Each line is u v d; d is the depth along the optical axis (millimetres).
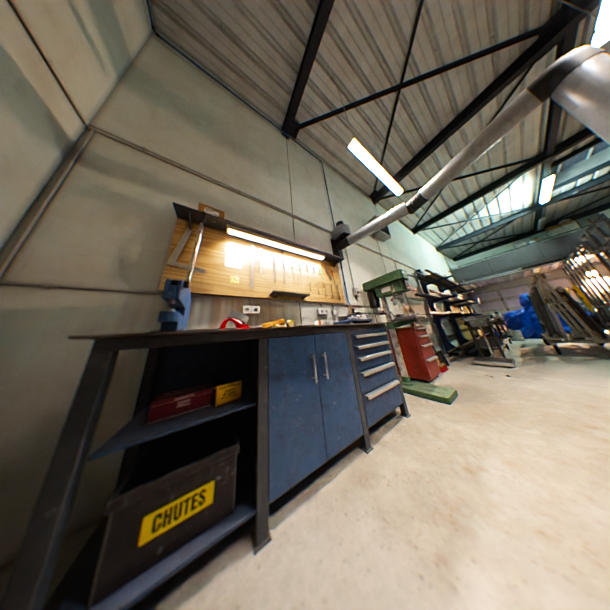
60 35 892
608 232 4608
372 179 3816
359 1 1739
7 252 749
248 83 2239
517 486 656
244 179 1802
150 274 1031
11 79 721
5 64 698
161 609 426
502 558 464
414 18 1862
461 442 922
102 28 1143
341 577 454
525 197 4830
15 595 317
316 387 859
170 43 1841
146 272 1022
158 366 889
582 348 2968
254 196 1805
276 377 754
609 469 693
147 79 1503
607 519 529
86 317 821
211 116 1832
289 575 467
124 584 411
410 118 2772
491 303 7642
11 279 732
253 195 1801
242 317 934
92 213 967
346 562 483
